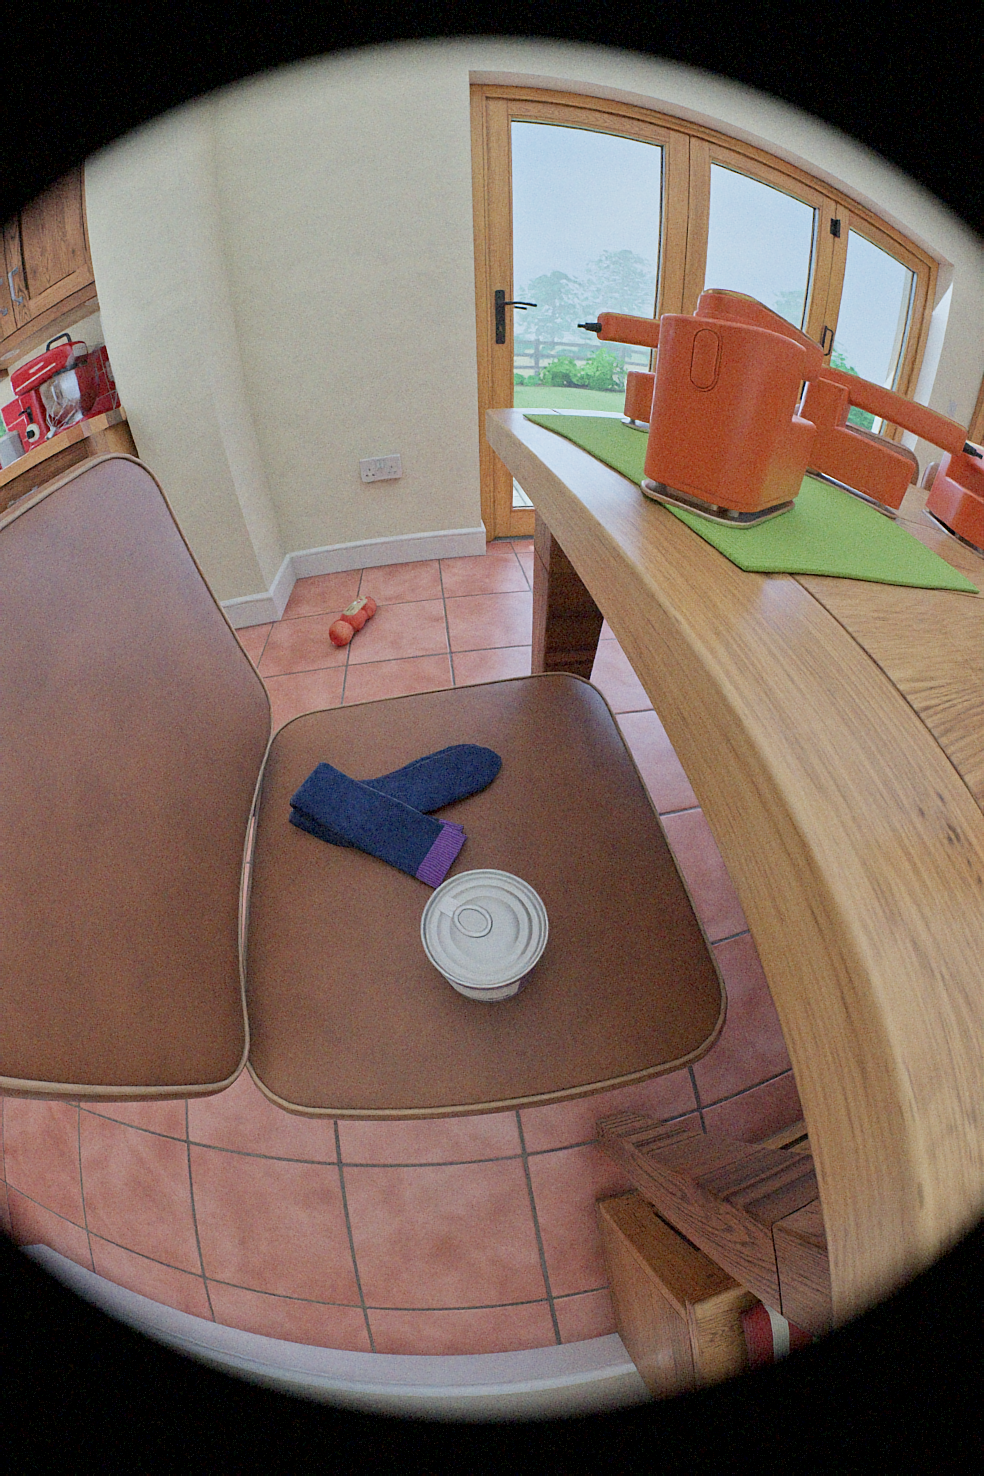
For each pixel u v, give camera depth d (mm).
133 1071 137
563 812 419
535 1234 390
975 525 251
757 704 111
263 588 1382
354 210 660
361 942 336
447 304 975
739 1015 628
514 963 230
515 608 1464
